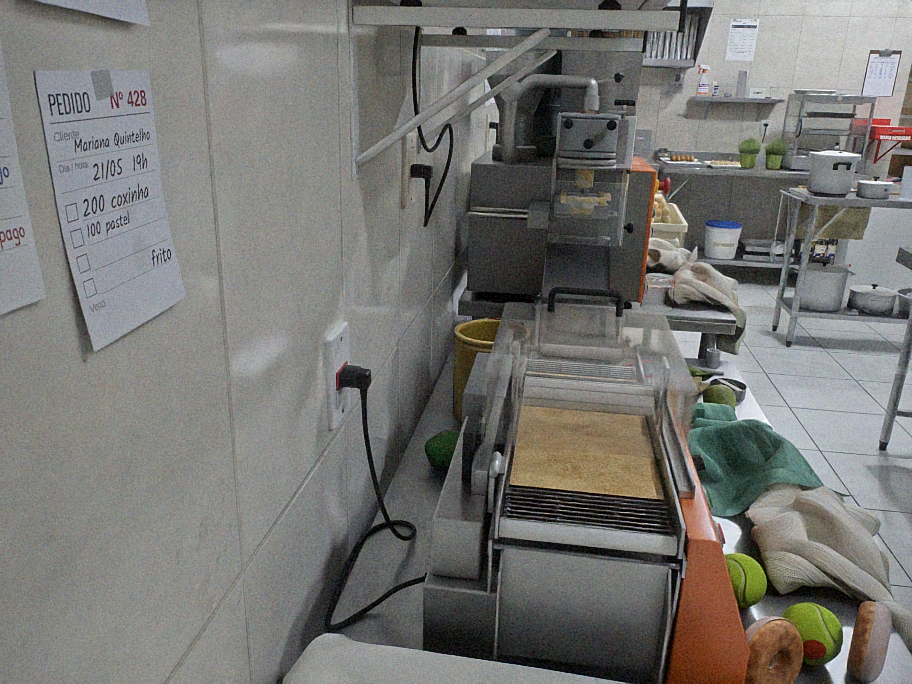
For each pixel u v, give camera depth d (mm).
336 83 827
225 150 569
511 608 731
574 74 1678
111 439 447
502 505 739
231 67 568
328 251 844
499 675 672
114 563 461
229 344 602
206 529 586
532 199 1773
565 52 1668
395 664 678
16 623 377
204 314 555
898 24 5443
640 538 691
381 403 1178
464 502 780
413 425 1483
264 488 703
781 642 765
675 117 5874
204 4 519
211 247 558
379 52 1002
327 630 867
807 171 5397
